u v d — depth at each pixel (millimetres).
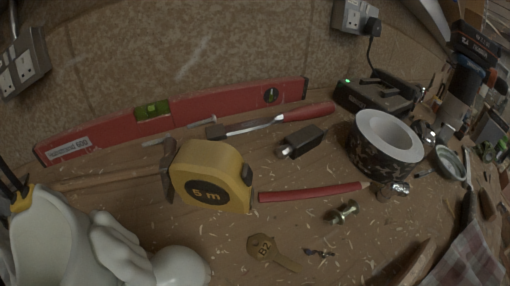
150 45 204
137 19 170
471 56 113
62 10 86
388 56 467
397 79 303
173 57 233
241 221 151
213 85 294
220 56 267
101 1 121
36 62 80
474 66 115
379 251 115
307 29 297
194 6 197
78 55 145
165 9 181
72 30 117
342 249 124
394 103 264
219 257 121
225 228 144
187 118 259
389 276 92
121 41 176
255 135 254
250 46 278
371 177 186
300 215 156
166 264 74
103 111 218
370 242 125
